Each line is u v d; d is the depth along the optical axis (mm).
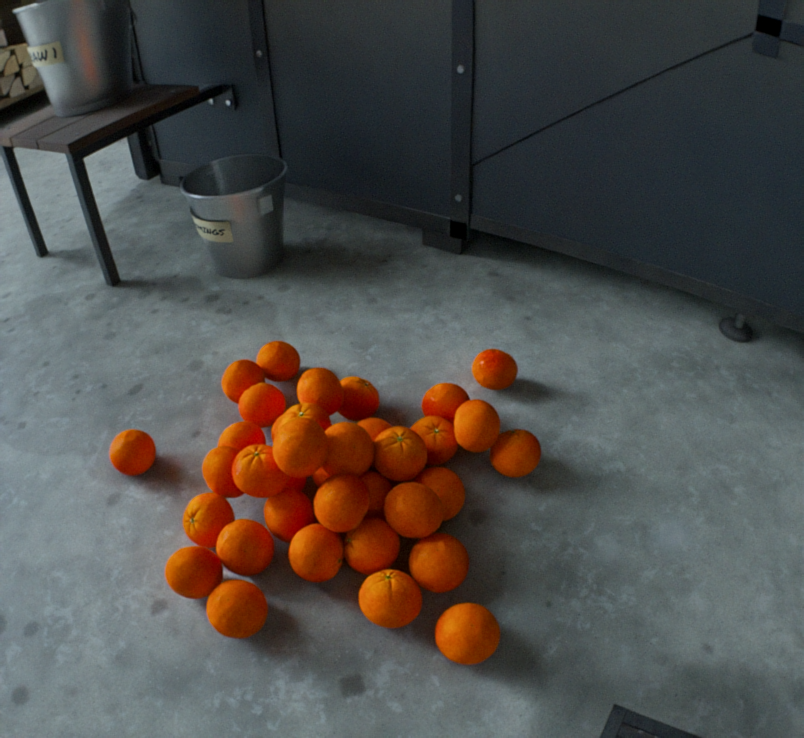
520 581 671
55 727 527
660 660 582
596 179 946
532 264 1169
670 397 884
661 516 725
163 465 813
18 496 767
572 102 883
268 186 1036
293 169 1281
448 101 996
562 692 567
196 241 1288
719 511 723
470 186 1086
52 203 1538
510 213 1078
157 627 630
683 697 547
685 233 916
